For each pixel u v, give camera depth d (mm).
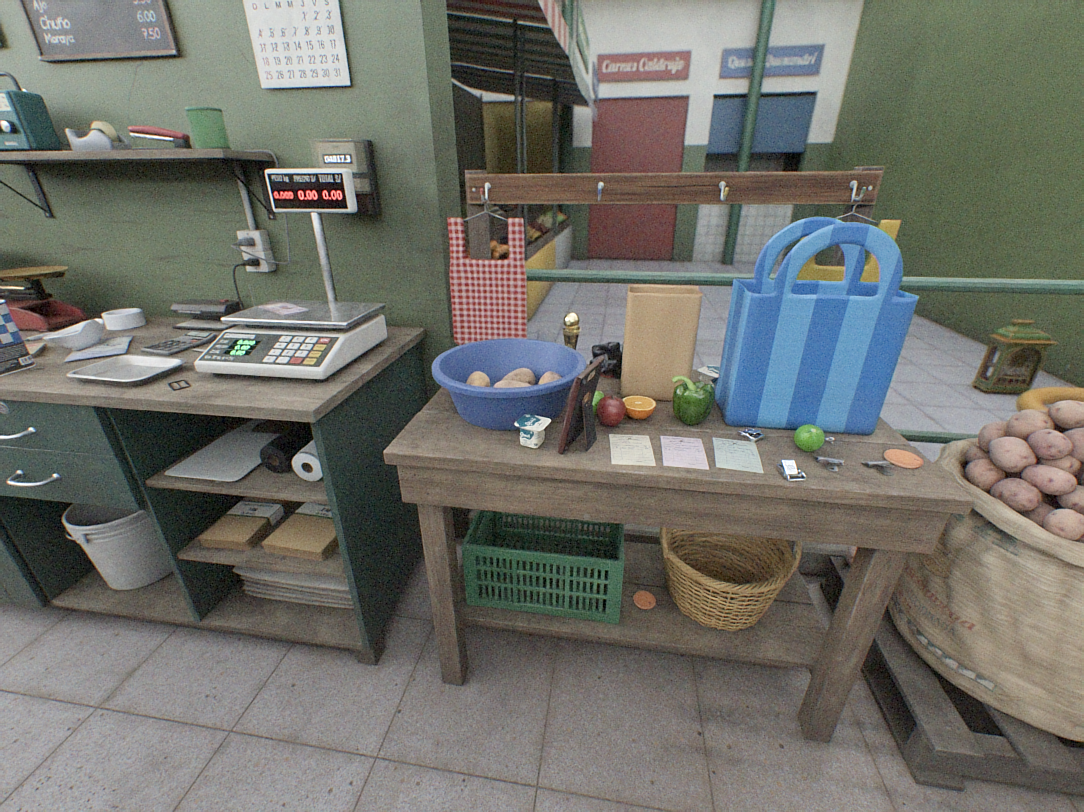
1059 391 2176
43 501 1426
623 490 940
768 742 1186
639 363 1151
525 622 1275
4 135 1300
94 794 1093
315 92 1280
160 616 1408
